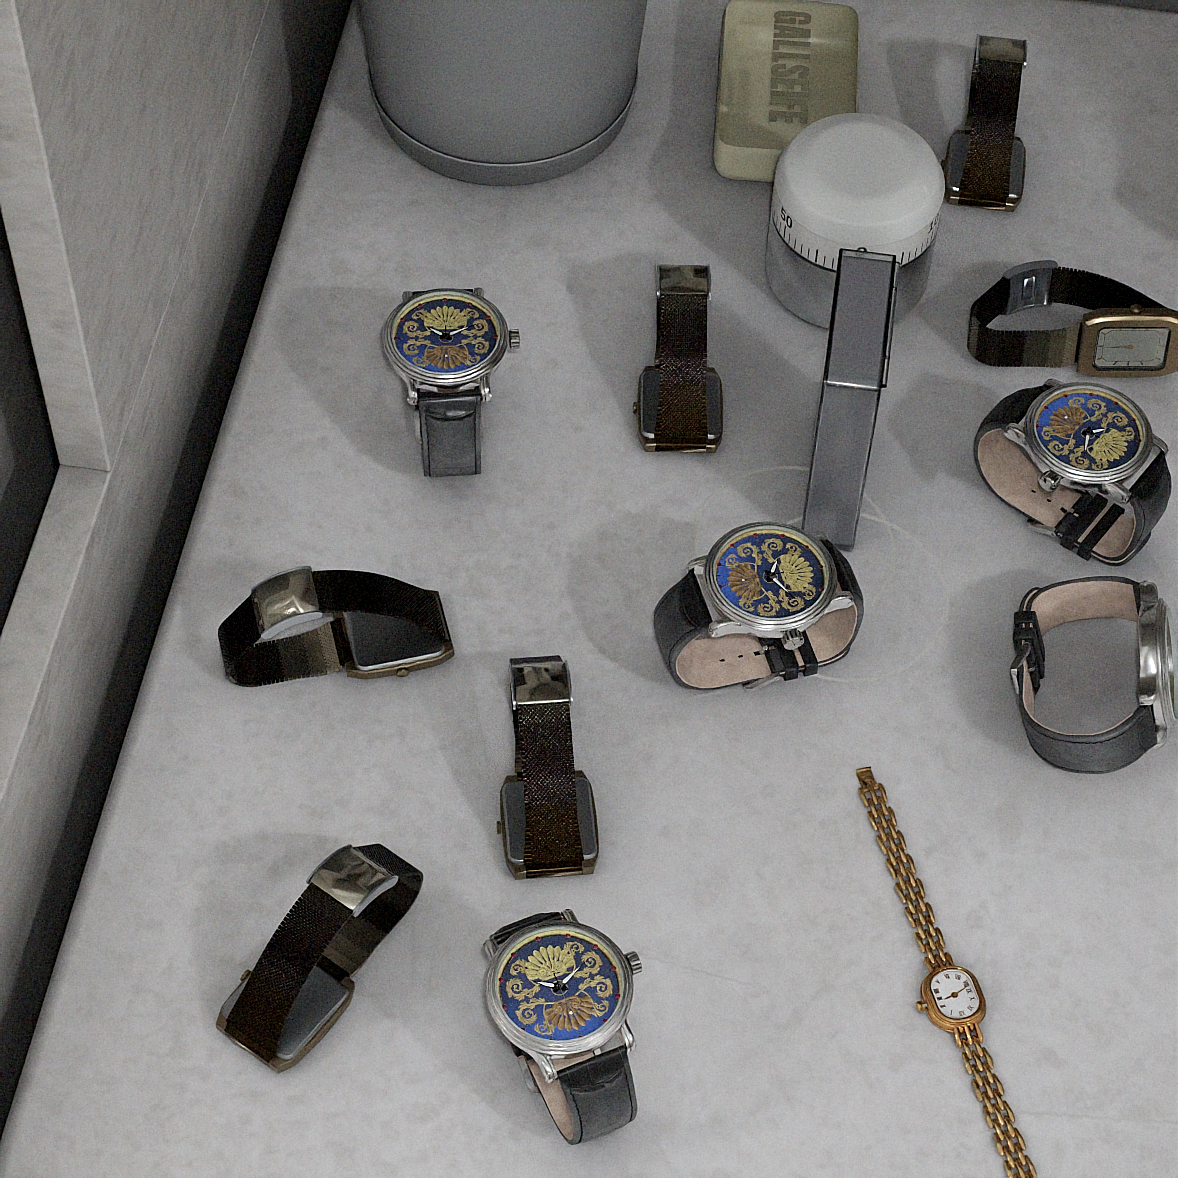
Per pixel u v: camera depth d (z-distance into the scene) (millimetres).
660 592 930
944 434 973
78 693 886
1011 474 955
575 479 958
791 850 872
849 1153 812
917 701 907
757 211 1034
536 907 858
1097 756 868
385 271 1013
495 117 1001
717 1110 820
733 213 1033
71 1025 831
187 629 917
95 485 884
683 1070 827
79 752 899
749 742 896
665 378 953
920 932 854
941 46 1089
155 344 921
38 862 867
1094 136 1061
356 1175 805
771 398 981
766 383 985
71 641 868
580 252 1020
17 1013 868
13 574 932
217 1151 808
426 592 913
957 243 1027
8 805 823
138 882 861
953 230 1031
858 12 1099
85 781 912
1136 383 989
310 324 997
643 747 894
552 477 958
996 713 904
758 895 863
